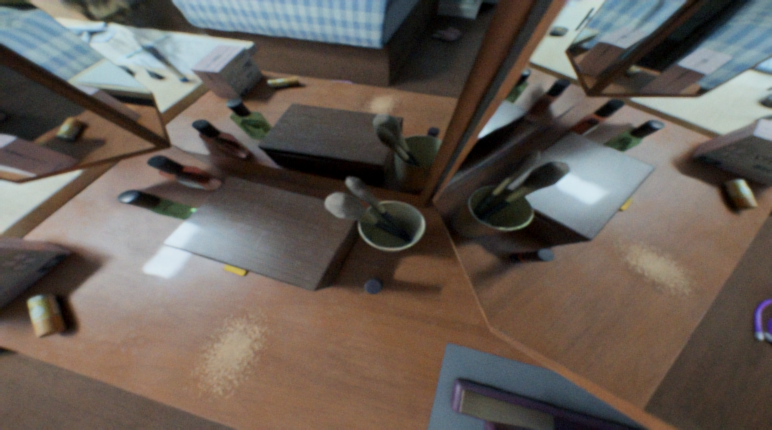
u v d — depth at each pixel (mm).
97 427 731
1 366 813
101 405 759
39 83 208
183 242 247
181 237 250
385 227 249
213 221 260
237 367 241
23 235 363
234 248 244
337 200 181
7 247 256
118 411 751
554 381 233
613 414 220
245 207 269
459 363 241
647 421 80
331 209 183
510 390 230
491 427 162
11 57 187
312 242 247
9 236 350
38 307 256
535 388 230
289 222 259
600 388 97
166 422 737
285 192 280
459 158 171
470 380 234
